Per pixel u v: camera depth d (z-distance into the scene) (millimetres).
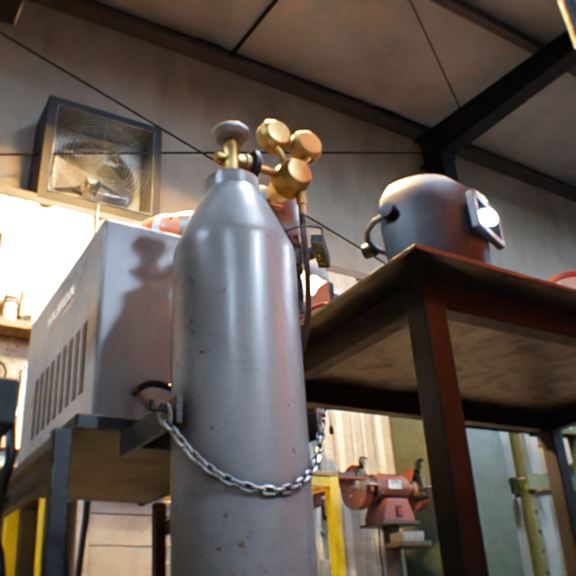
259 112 5468
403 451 4272
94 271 1174
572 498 2036
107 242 1166
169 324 1163
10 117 4288
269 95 5623
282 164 1145
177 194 4714
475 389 1854
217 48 5517
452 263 1189
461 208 1333
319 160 5599
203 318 901
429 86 5935
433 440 1119
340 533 2166
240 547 767
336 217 5427
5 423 593
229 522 779
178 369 902
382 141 6158
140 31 5054
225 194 1010
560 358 1670
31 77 4490
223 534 775
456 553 1029
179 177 4779
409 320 1228
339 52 5518
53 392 1265
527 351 1610
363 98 6131
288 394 875
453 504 1055
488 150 6918
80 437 1019
